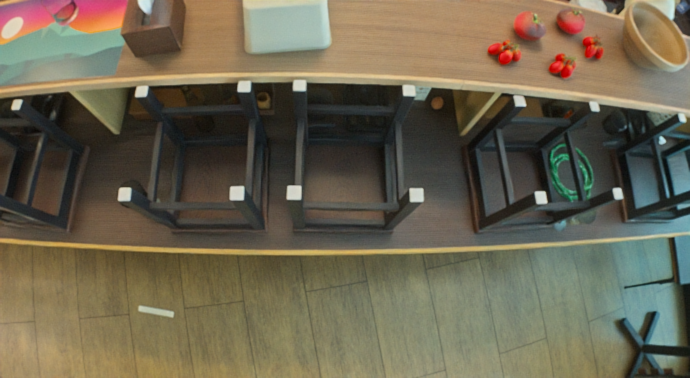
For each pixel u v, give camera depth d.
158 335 1.702
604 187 1.364
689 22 1.671
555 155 1.382
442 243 1.238
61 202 1.077
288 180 1.255
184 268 1.816
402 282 1.898
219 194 1.185
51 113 1.221
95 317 1.686
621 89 1.027
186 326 1.732
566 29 1.035
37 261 1.727
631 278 2.010
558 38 1.056
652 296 1.986
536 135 1.399
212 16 0.958
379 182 1.245
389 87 1.396
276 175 1.256
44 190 1.125
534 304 1.916
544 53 1.028
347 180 1.237
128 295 1.742
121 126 1.258
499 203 1.262
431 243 1.235
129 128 1.258
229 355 1.713
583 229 1.301
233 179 1.204
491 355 1.818
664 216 1.282
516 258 1.986
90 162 1.207
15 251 1.724
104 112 1.128
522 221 1.197
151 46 0.866
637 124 1.458
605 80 1.029
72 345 1.625
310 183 1.223
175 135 1.108
